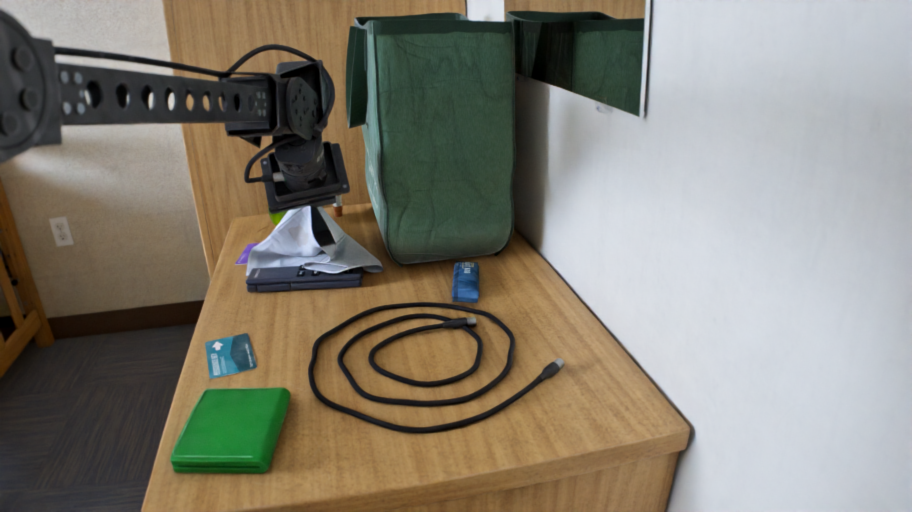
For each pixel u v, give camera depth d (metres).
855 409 0.342
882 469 0.322
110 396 1.836
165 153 1.997
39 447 1.594
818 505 0.379
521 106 0.928
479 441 0.534
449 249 0.872
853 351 0.341
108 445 1.614
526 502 0.539
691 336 0.532
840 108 0.329
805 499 0.392
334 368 0.647
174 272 2.182
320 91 0.666
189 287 2.220
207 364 0.656
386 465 0.508
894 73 0.288
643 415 0.556
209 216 1.228
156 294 2.201
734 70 0.423
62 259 2.057
